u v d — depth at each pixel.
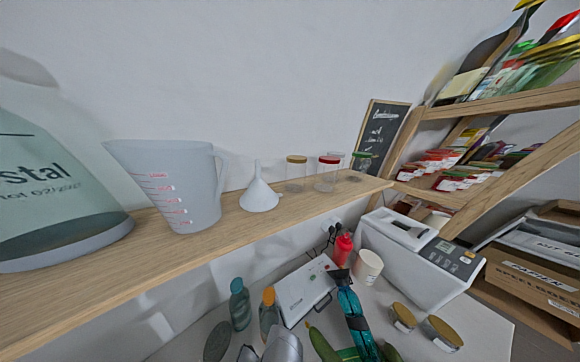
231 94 0.311
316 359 0.511
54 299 0.176
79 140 0.249
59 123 0.237
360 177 0.557
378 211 0.830
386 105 0.613
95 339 0.413
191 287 0.499
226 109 0.317
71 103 0.234
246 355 0.425
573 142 0.533
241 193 0.394
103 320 0.399
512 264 1.768
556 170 1.700
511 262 1.767
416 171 0.878
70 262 0.211
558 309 1.425
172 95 0.269
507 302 1.601
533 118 1.719
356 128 0.596
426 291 0.617
